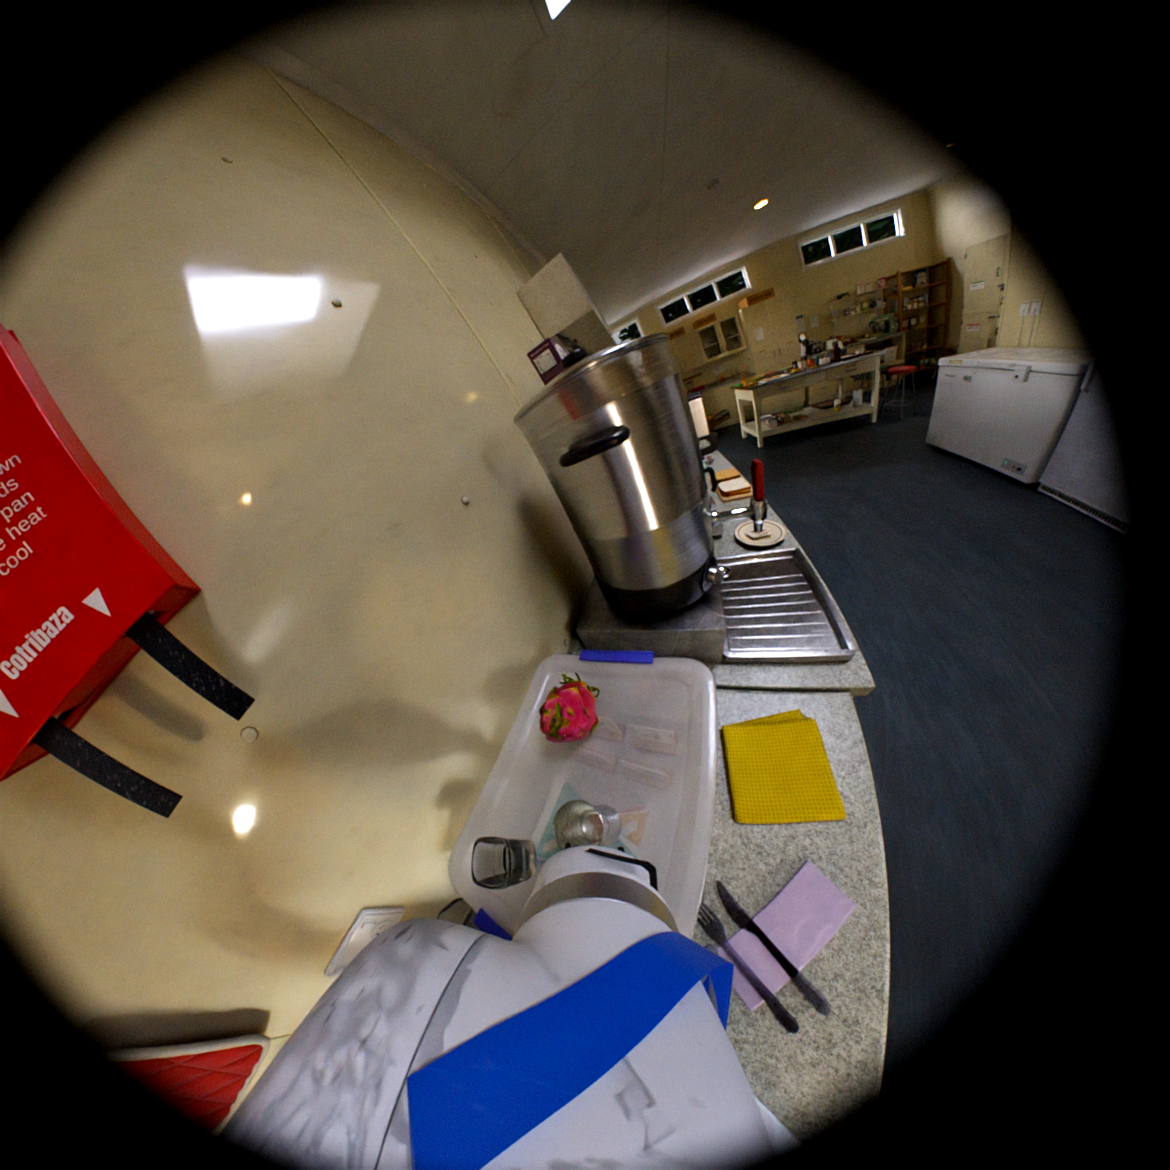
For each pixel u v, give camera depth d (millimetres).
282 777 135
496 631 377
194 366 82
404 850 200
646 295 2251
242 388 121
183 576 94
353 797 179
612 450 245
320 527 196
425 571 290
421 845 218
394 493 262
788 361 1895
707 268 1607
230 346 101
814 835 111
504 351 481
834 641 233
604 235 925
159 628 71
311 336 162
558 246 979
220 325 86
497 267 524
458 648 318
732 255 1267
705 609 356
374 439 240
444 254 323
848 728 156
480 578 362
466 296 381
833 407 1388
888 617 493
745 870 134
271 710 144
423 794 240
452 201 343
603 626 475
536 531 494
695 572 335
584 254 1133
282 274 111
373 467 240
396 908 159
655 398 200
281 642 161
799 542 1095
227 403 114
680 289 2156
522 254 793
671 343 2808
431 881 210
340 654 202
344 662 204
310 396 176
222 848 75
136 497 68
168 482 87
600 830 158
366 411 229
